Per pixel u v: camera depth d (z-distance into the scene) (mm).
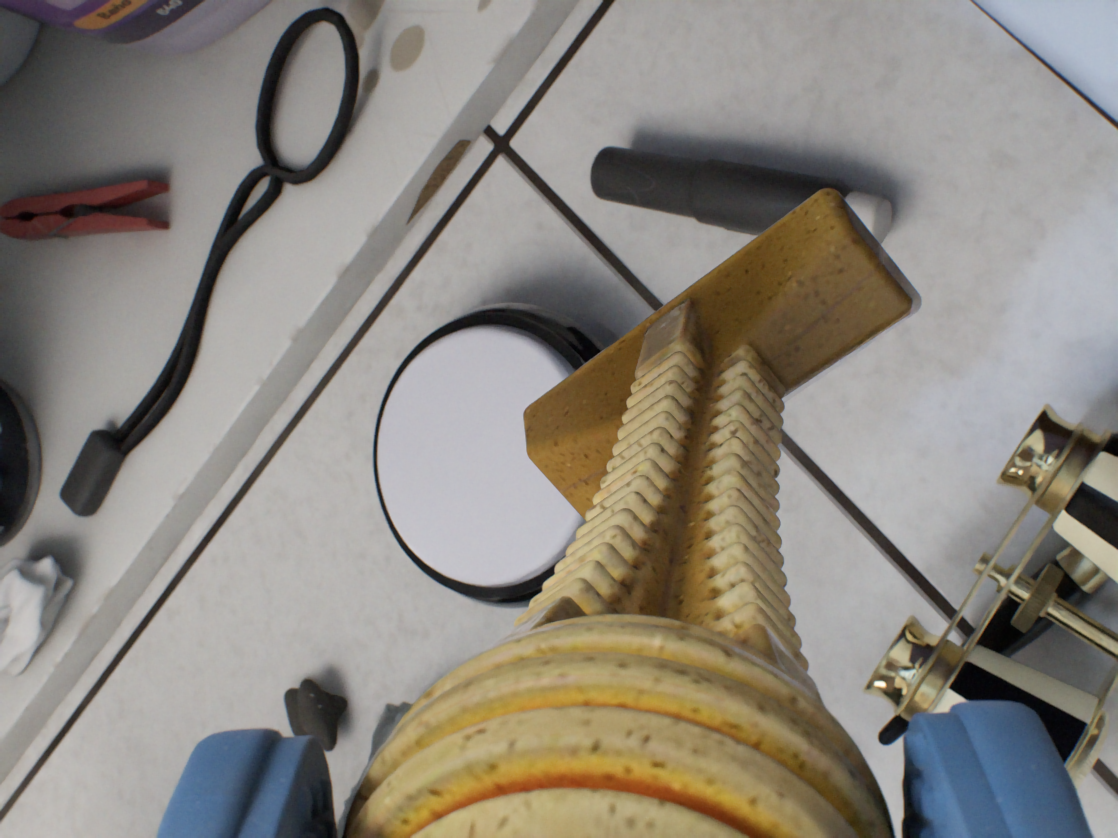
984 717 134
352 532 528
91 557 562
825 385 446
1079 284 412
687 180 448
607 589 166
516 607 472
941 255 430
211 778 131
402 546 482
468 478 464
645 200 458
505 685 132
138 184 538
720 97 463
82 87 567
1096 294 410
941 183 430
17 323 582
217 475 549
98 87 563
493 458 459
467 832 123
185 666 564
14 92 584
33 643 556
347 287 517
